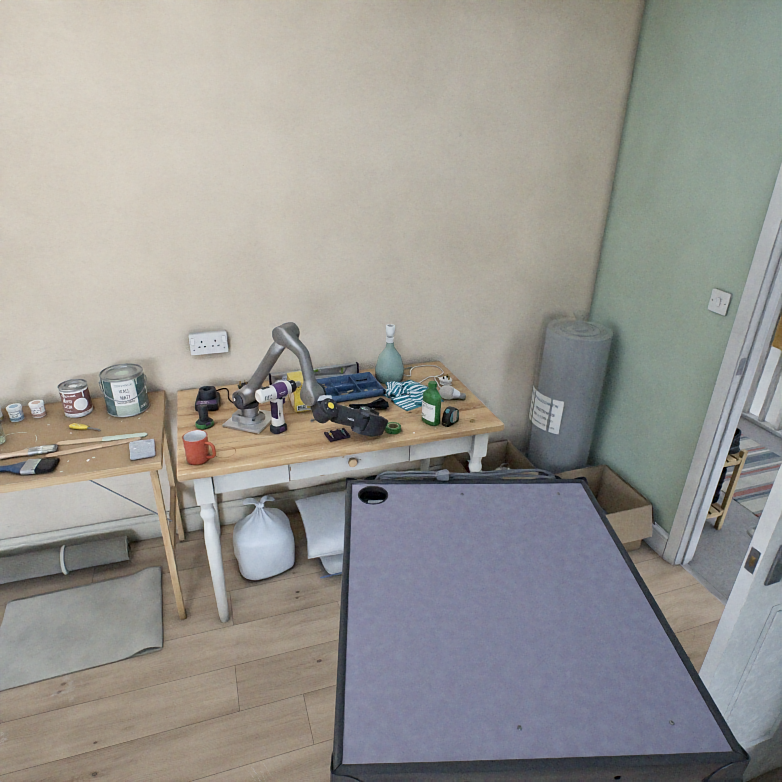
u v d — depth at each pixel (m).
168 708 1.919
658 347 2.518
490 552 1.120
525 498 1.280
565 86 2.390
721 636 1.308
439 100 2.254
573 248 2.747
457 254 2.567
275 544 2.392
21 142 1.885
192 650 2.128
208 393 2.260
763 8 1.874
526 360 2.948
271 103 2.072
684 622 2.295
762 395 4.800
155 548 2.615
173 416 2.470
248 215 2.214
